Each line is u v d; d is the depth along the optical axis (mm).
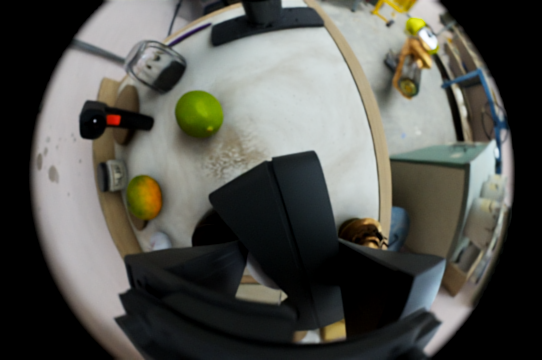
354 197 178
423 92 714
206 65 171
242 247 87
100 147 170
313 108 168
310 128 172
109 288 98
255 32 151
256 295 221
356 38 740
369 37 709
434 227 343
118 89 196
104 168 153
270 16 120
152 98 188
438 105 689
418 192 481
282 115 173
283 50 158
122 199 234
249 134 181
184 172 198
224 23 146
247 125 179
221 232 133
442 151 422
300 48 155
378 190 176
